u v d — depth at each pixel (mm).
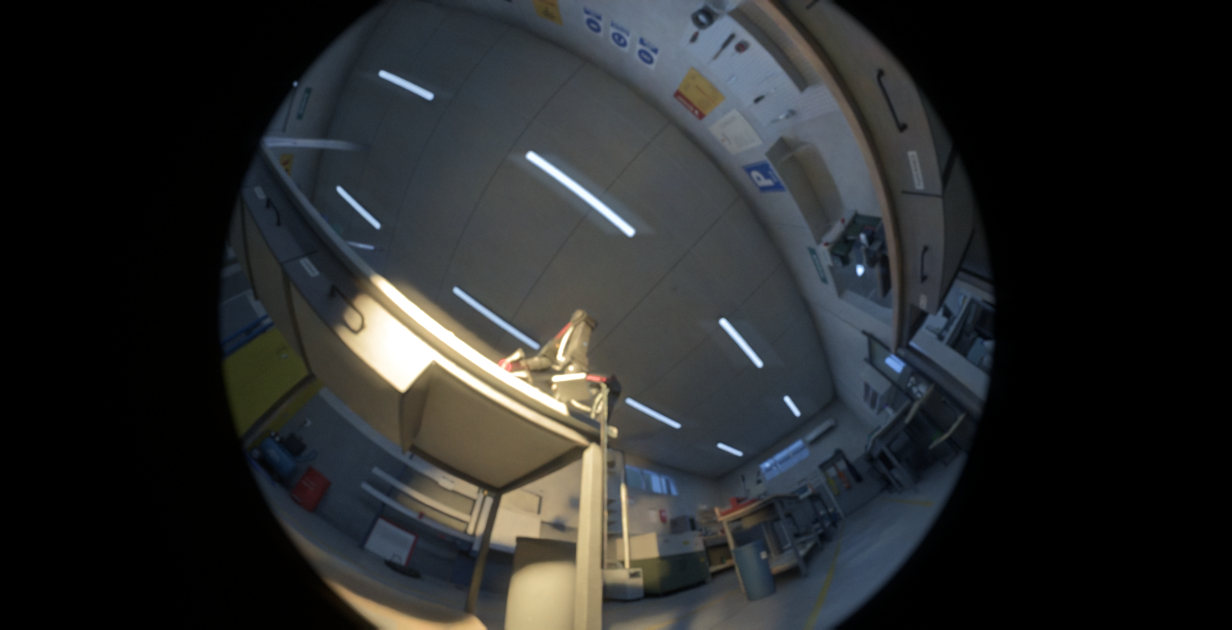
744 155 1401
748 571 783
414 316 409
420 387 388
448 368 428
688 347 3050
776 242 2206
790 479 3796
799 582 514
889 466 1146
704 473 5385
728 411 3840
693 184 2053
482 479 854
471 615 273
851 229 755
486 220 2210
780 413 4083
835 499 2458
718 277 2556
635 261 2477
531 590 406
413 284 2539
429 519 1358
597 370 3228
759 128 996
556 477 2979
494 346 3033
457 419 585
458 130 1663
